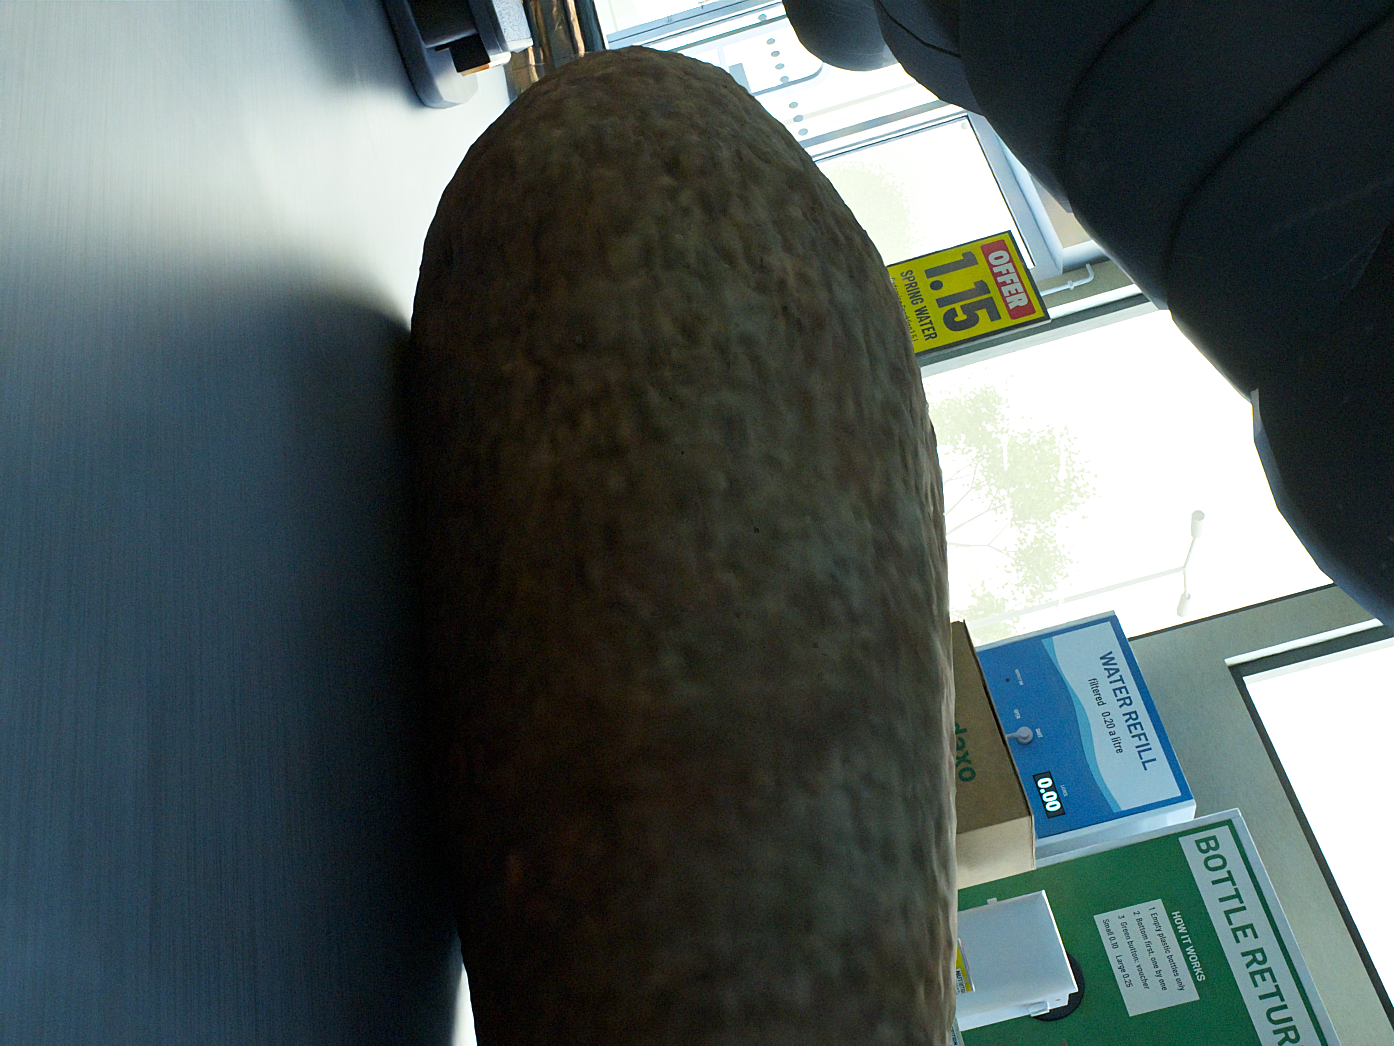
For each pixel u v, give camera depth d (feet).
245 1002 0.432
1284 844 15.015
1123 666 14.625
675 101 0.831
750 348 0.686
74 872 0.362
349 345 0.754
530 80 2.359
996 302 8.850
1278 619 16.258
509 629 0.620
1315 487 0.227
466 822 0.602
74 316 0.449
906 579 0.657
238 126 0.672
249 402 0.582
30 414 0.405
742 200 0.759
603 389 0.669
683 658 0.582
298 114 0.785
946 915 0.586
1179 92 0.228
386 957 0.557
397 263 0.922
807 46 0.491
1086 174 0.252
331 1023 0.489
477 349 0.735
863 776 0.569
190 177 0.589
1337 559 0.232
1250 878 12.457
